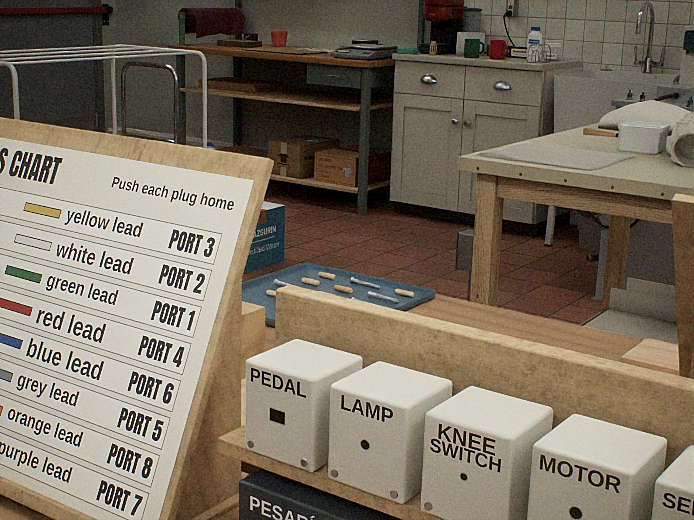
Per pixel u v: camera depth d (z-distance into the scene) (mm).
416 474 697
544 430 670
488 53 5781
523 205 5505
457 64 5554
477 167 2706
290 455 739
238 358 912
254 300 1507
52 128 1006
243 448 770
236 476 938
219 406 901
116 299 913
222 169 884
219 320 850
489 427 644
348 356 758
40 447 922
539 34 5503
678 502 578
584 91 5076
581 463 608
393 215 5989
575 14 5641
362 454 701
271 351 763
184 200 897
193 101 7360
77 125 7526
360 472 705
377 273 4810
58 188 982
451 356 729
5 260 998
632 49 5500
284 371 728
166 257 894
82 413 905
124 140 952
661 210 2497
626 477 593
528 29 5812
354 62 5746
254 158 868
